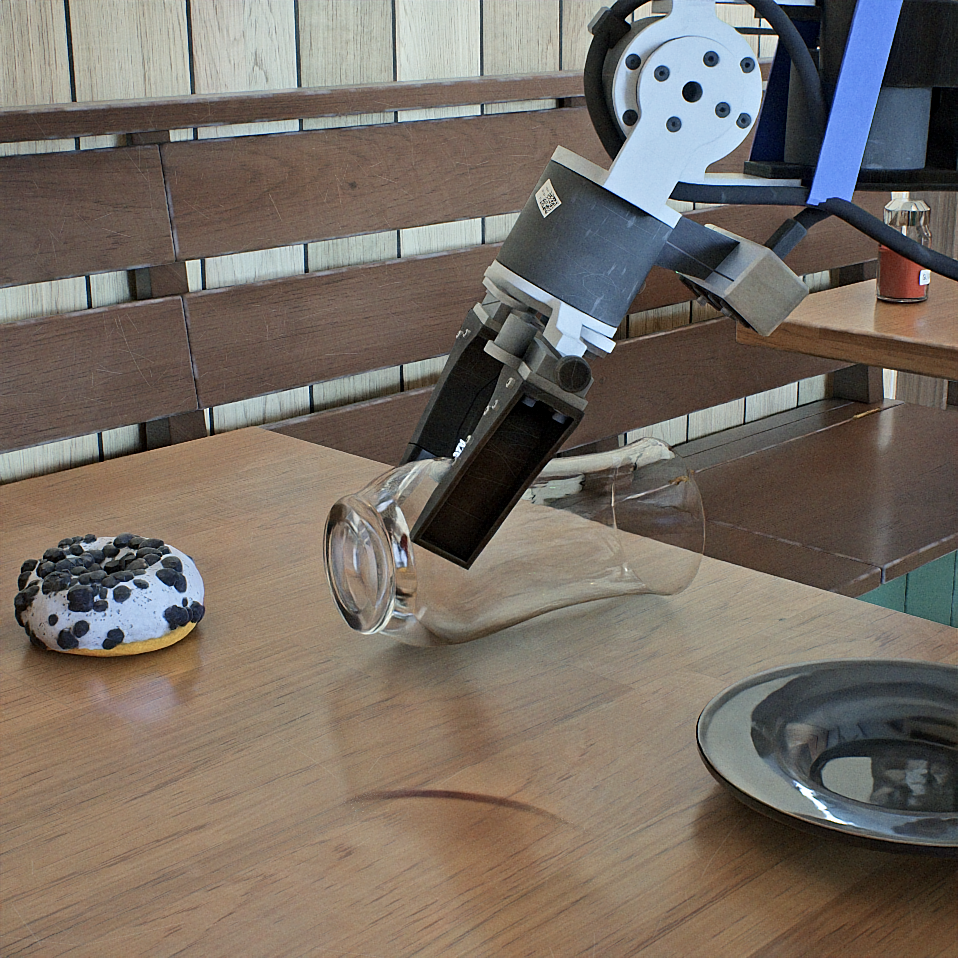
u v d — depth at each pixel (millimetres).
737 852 519
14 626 708
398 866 513
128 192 1405
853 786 550
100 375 1394
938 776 556
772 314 623
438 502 615
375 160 1595
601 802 551
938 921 480
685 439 2112
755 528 1763
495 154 1707
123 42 1422
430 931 478
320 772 574
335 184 1562
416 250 1714
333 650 679
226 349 1483
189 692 640
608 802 551
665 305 1910
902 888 498
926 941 470
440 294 1662
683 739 597
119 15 1414
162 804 553
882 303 1390
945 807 535
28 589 678
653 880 503
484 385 715
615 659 667
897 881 501
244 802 554
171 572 678
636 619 709
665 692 636
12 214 1331
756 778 526
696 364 1953
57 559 696
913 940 471
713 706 577
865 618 707
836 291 1445
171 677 654
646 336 1890
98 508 867
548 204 632
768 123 686
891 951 465
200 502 875
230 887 502
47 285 1416
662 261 647
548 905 490
